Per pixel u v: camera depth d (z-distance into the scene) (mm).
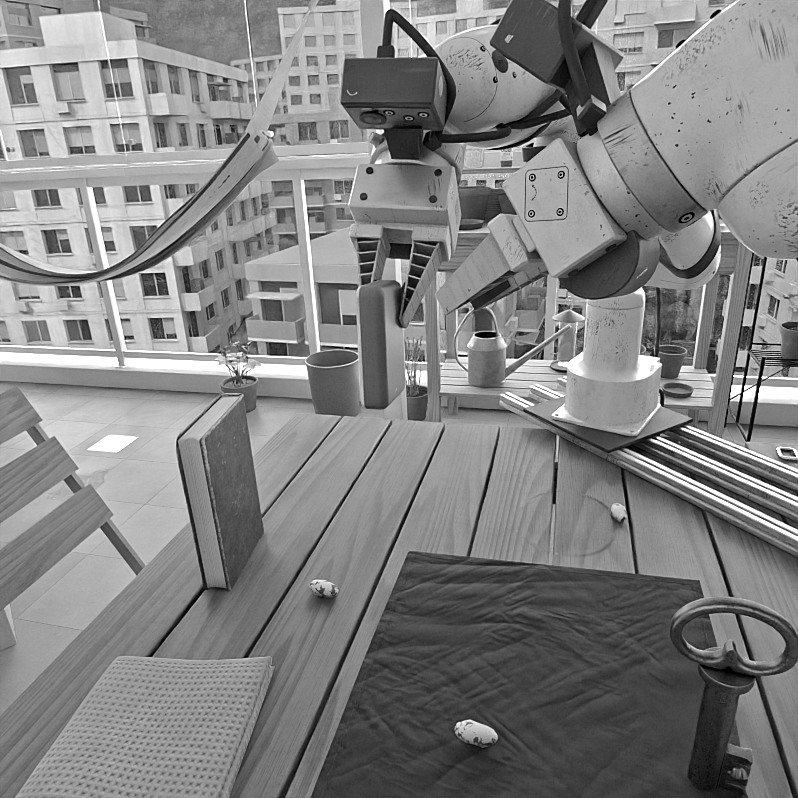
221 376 3207
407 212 488
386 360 454
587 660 559
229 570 662
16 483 884
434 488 845
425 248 494
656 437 908
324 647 588
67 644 1634
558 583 656
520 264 353
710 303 2437
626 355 901
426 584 664
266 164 2414
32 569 854
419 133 475
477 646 580
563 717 505
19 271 2731
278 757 483
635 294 876
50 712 529
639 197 318
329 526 773
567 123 663
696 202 320
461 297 400
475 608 627
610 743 481
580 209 332
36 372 3491
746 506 735
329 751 485
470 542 734
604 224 326
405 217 494
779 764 458
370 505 812
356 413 2900
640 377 905
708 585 643
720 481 814
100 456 2637
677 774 455
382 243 505
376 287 442
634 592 638
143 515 2200
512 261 355
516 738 489
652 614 608
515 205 353
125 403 3175
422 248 496
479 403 2925
